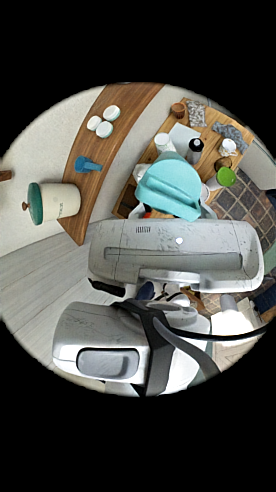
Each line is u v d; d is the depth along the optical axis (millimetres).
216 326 1361
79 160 205
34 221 190
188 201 101
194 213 83
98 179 231
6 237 195
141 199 80
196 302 1240
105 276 97
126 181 669
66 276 333
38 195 158
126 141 382
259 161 410
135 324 55
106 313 67
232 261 69
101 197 578
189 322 54
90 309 66
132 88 93
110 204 720
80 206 289
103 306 82
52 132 140
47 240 382
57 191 205
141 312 50
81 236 339
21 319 134
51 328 177
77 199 266
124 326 55
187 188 97
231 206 1020
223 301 1330
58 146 189
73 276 351
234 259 68
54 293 262
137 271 89
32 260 281
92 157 213
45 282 266
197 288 86
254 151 374
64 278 323
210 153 391
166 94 212
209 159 409
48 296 241
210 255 78
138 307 63
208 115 272
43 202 175
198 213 84
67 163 254
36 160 165
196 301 1237
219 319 1423
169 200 77
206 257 79
